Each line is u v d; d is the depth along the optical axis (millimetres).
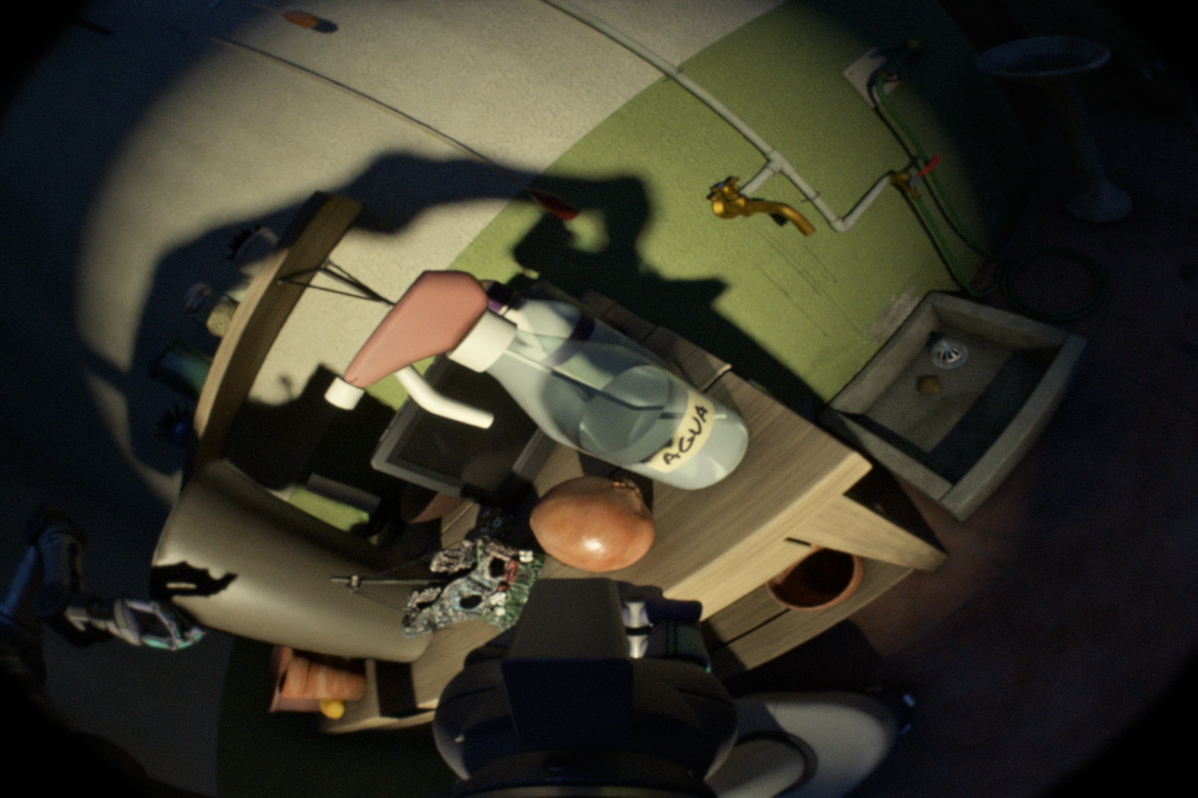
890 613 612
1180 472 233
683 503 247
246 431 617
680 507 247
